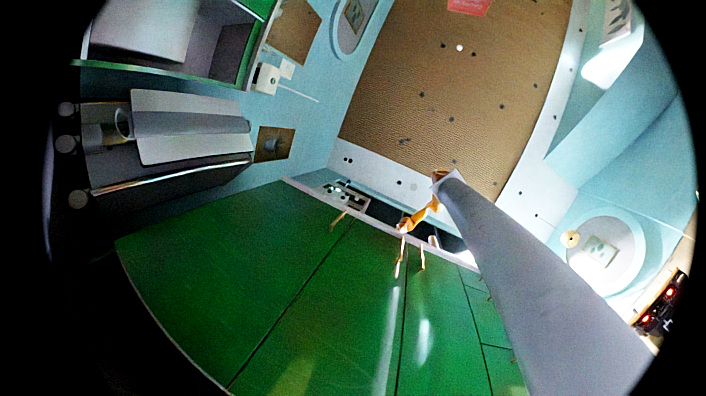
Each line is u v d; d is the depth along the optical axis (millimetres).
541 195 2676
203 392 130
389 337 343
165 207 829
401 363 287
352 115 3241
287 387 181
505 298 157
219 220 441
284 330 274
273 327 278
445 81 2653
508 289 158
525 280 143
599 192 1821
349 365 256
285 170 2271
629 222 1126
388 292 478
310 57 1584
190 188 734
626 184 1280
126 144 304
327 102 2438
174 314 180
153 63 413
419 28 2428
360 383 228
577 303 81
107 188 233
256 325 256
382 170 3344
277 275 385
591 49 1291
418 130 3048
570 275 110
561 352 64
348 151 3388
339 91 2588
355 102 3134
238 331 228
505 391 230
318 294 388
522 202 2828
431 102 2839
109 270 158
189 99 510
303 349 255
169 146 423
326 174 3227
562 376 50
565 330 73
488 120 2657
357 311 384
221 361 167
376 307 415
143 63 364
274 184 791
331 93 2404
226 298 270
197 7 315
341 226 709
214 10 450
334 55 1926
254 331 244
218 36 659
